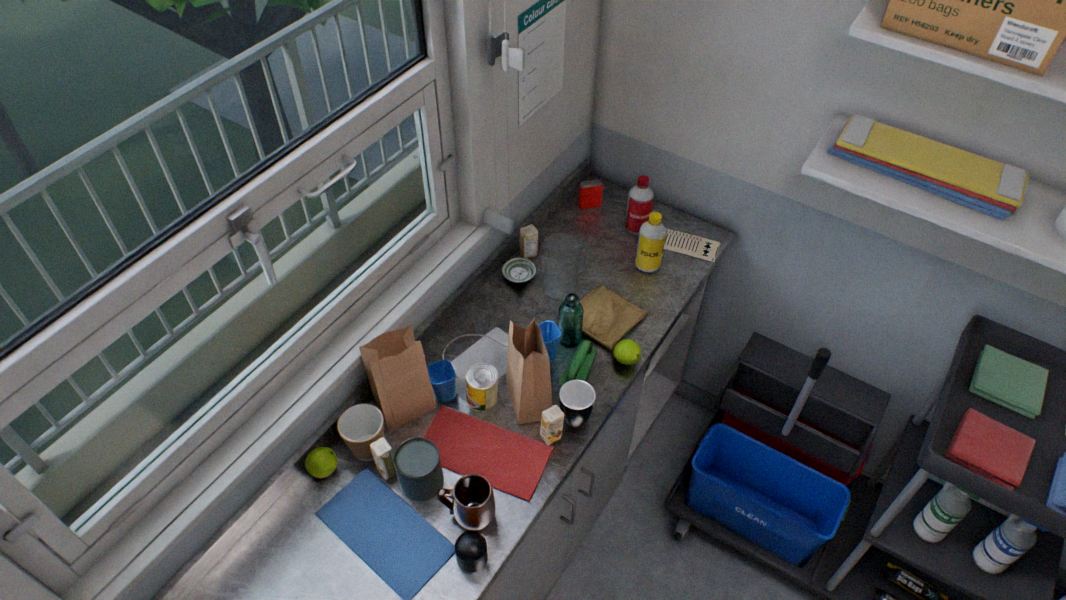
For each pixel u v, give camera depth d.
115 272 1.149
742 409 2.226
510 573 1.770
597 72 2.160
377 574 1.545
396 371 1.656
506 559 1.577
